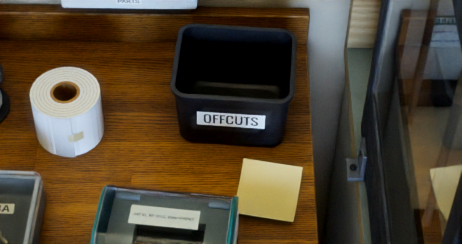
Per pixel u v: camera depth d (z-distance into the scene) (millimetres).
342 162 1327
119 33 1258
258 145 1162
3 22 1246
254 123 1130
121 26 1249
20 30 1256
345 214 1289
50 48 1261
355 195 1196
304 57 1254
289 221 1090
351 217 1230
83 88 1138
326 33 1277
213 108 1116
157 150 1163
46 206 1114
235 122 1131
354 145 1178
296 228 1099
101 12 1236
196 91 1215
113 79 1230
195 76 1218
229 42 1179
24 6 1241
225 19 1239
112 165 1150
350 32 1245
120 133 1178
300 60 1251
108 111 1199
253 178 1135
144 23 1245
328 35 1279
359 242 1157
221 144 1169
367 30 1243
